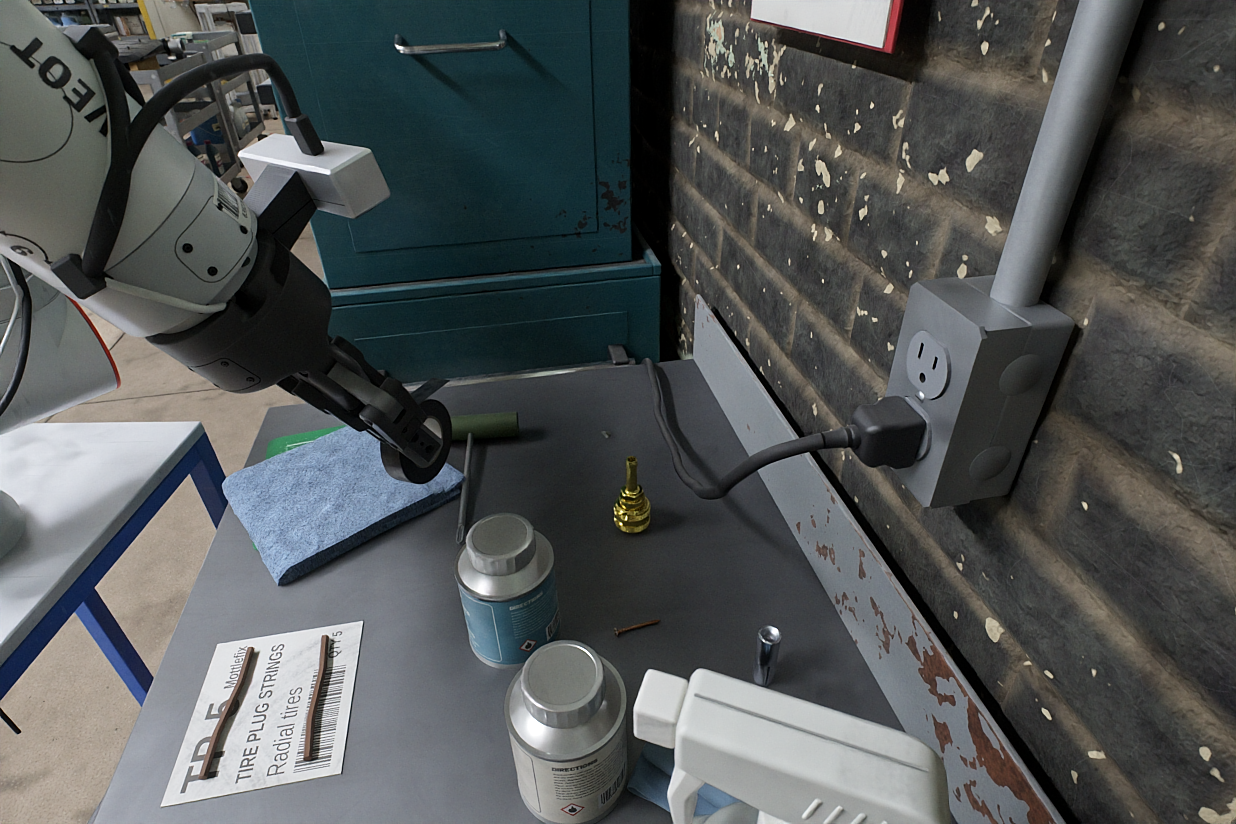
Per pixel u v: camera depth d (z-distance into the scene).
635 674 0.506
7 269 0.599
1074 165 0.283
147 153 0.265
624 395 0.821
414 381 0.986
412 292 0.914
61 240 0.254
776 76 0.596
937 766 0.195
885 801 0.184
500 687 0.500
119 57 3.667
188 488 2.104
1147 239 0.271
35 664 1.589
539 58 0.833
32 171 0.237
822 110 0.519
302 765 0.454
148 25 6.595
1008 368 0.314
